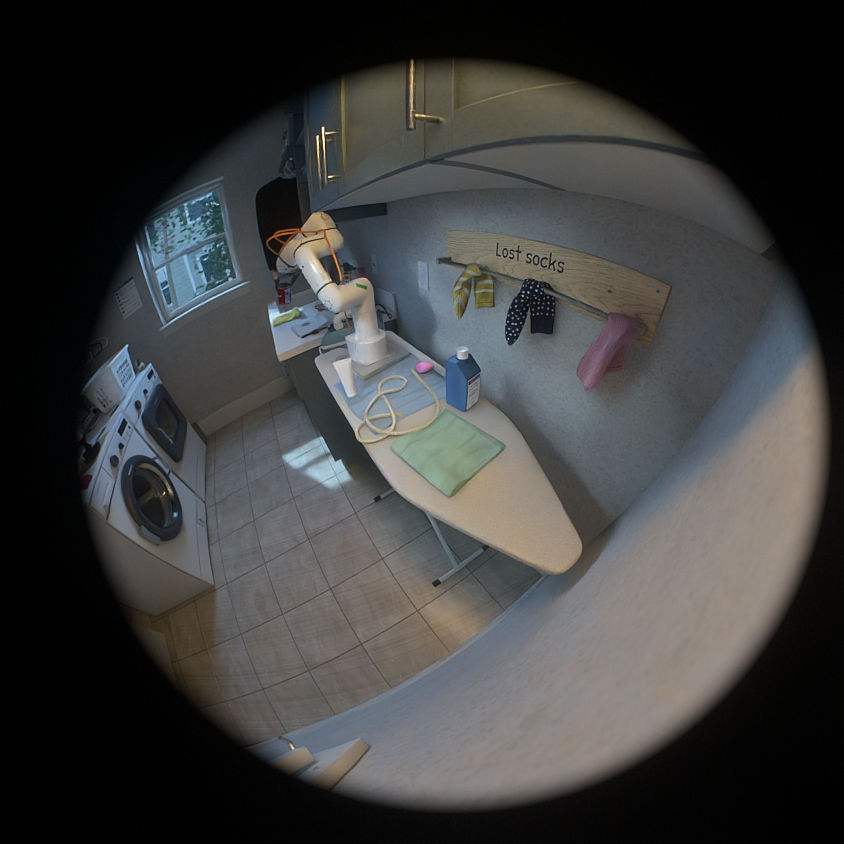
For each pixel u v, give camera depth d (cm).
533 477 55.9
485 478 55.8
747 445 12.5
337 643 92.5
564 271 45.9
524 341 67.9
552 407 70.9
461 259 67.8
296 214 101.2
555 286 49.8
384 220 89.6
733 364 26.9
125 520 49.8
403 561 125.4
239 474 157.3
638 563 21.3
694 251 23.8
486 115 12.8
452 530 138.4
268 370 200.7
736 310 22.6
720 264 21.1
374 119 22.1
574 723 6.8
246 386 193.0
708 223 17.1
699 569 9.9
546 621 33.7
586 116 7.9
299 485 154.8
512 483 54.9
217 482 150.4
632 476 56.6
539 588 90.9
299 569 116.9
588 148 11.4
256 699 60.3
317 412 128.0
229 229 109.2
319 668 81.8
